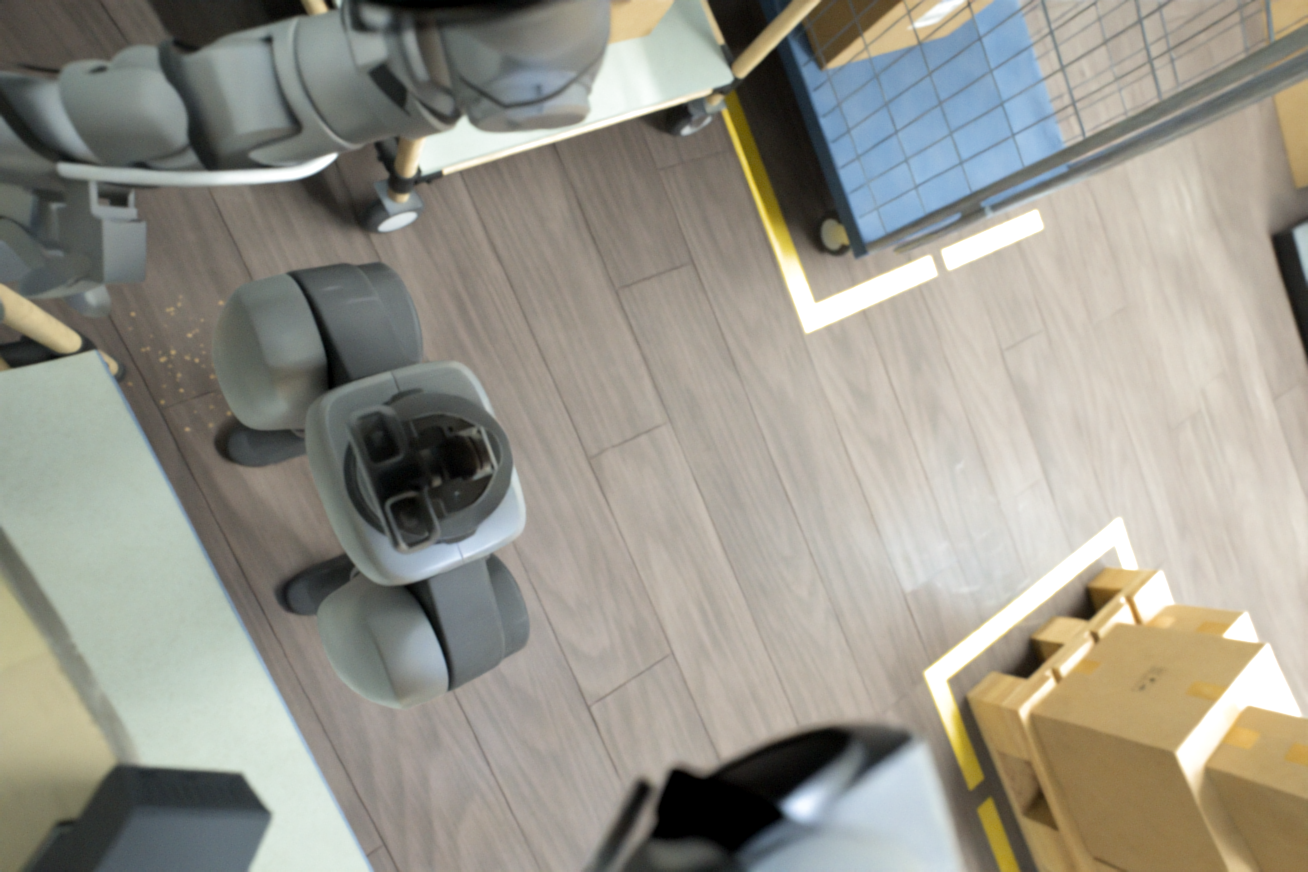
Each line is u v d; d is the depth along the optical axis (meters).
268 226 1.108
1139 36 2.154
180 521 0.869
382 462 0.391
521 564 1.247
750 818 0.150
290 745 0.906
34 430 0.817
